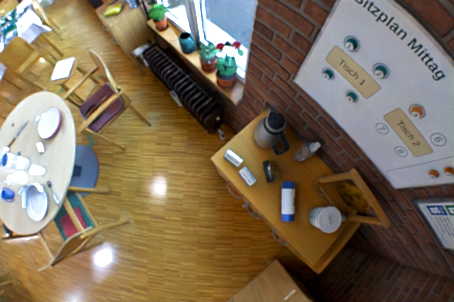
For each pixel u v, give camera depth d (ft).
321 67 1.743
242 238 5.266
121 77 6.697
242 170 2.888
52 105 3.810
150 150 5.941
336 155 2.649
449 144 0.996
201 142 6.032
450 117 0.895
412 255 2.315
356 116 1.786
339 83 1.693
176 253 5.106
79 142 5.976
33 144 3.524
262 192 2.915
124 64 6.868
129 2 4.084
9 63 4.489
